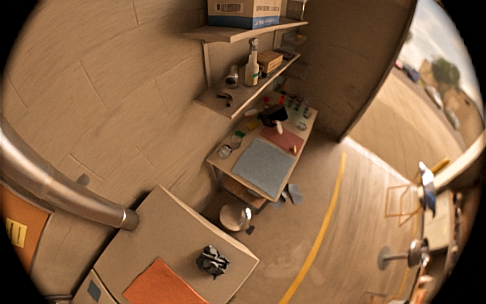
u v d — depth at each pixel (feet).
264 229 5.157
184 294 1.230
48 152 0.597
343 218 5.193
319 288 3.485
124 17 0.749
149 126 1.785
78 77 0.691
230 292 1.314
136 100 1.422
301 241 4.800
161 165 2.363
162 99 1.769
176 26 1.295
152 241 1.648
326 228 5.021
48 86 0.435
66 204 0.644
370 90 4.714
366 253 3.993
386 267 3.170
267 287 3.764
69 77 0.605
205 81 2.323
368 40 3.364
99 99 0.999
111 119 1.227
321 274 3.858
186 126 2.499
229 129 4.139
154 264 1.433
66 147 0.799
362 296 2.660
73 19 0.340
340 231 4.862
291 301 3.300
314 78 6.255
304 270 4.068
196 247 1.677
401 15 1.559
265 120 4.074
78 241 1.013
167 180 2.702
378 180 6.160
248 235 5.022
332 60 5.058
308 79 6.495
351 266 3.799
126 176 1.732
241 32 1.259
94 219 1.000
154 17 1.003
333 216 5.300
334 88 5.931
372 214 5.083
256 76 2.337
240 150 3.898
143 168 1.998
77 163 0.965
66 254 0.738
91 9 0.424
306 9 4.009
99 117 1.079
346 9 3.036
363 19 2.887
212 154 3.809
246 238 4.953
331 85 5.931
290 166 3.628
